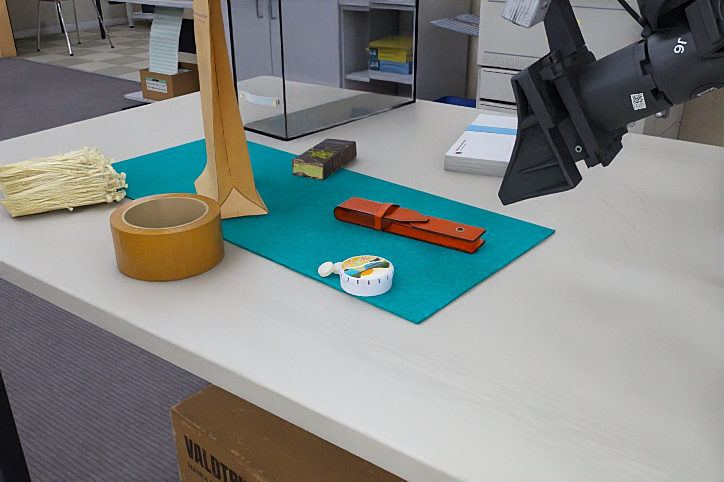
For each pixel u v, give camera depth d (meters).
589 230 0.731
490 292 0.611
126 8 7.160
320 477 1.008
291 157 0.949
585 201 0.806
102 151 0.986
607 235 0.720
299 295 0.608
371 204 0.745
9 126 3.823
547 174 0.570
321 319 0.571
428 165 0.925
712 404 0.470
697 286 0.620
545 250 0.688
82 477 1.419
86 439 1.522
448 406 0.469
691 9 0.455
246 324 0.565
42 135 1.060
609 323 0.564
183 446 1.170
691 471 0.413
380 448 0.443
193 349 0.533
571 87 0.529
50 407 1.622
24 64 5.453
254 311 0.583
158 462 1.457
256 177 0.876
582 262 0.664
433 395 0.480
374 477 1.007
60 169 0.783
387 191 0.829
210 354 0.526
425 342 0.540
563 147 0.547
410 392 0.483
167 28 3.795
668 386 0.488
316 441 1.077
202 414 1.138
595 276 0.638
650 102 0.515
